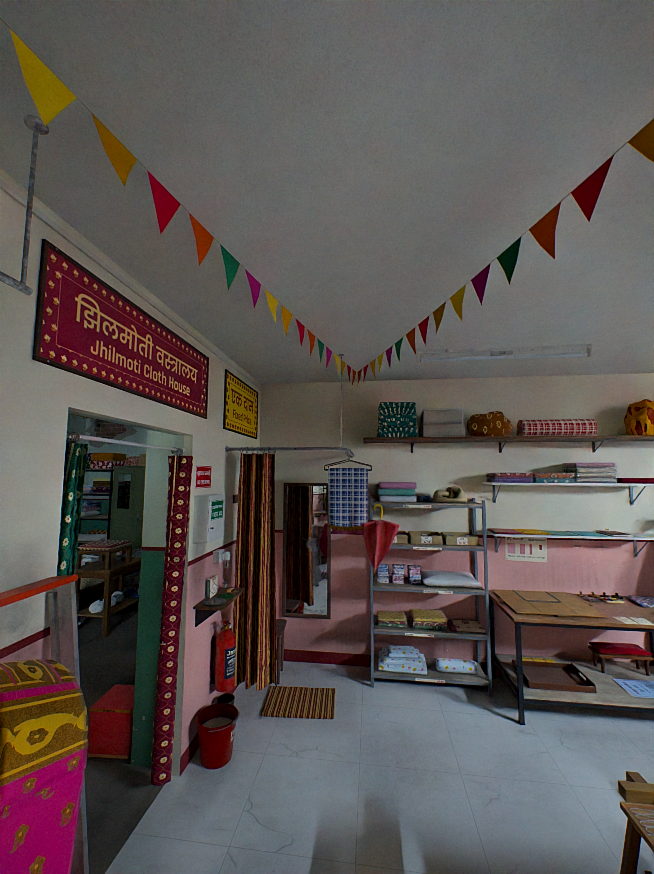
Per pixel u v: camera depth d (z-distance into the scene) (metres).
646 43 0.825
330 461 3.736
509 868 1.709
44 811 0.591
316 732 2.607
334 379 3.714
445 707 2.897
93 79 0.905
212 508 2.448
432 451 3.618
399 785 2.164
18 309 1.223
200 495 2.429
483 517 3.179
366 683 3.226
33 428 1.274
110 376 1.639
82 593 4.511
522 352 2.880
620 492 3.372
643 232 1.461
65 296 1.400
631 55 0.848
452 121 1.008
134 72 0.889
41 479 1.303
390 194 1.271
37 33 0.812
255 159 1.132
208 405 2.644
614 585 3.307
